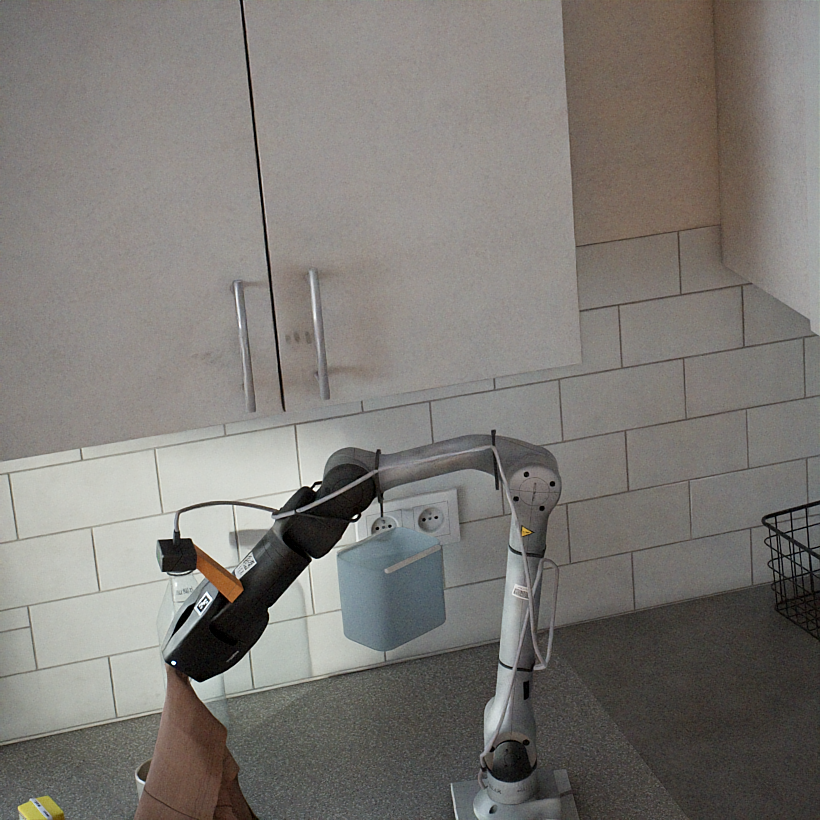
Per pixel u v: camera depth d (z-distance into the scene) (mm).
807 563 3334
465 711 2977
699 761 2808
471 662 3120
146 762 2700
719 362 3186
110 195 2480
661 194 3083
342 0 2511
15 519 2887
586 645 3152
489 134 2617
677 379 3170
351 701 3025
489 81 2599
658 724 2910
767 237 2963
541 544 2571
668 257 3112
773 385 3228
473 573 3141
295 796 2781
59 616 2943
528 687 2631
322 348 2571
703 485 3233
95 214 2480
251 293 2568
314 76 2524
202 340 2563
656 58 3025
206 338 2564
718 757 2815
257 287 2569
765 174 2937
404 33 2547
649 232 3093
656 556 3238
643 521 3215
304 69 2518
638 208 3077
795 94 2800
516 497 2531
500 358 2701
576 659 3110
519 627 2598
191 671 2577
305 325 2602
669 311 3136
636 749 2848
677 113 3058
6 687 2944
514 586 2586
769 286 2983
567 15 2963
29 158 2437
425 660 3135
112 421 2552
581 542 3188
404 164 2590
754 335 3194
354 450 2561
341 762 2860
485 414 3080
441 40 2565
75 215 2472
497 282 2673
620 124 3033
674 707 2954
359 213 2588
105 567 2946
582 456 3151
